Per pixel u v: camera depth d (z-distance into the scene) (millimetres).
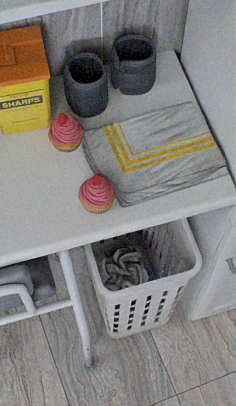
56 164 1109
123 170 1099
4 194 1080
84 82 1185
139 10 1110
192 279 1638
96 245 1870
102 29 1126
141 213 1064
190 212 1074
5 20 730
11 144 1129
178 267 1582
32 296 1240
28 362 1786
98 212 1053
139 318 1660
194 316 1742
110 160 1108
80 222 1055
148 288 1370
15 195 1080
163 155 1114
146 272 1728
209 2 1008
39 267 1269
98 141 1127
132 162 1107
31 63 1011
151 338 1820
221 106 1078
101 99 1119
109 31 1136
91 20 1097
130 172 1097
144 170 1099
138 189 1081
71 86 1089
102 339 1818
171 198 1078
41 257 1284
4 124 1103
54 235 1044
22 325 1837
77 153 1120
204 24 1056
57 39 1114
